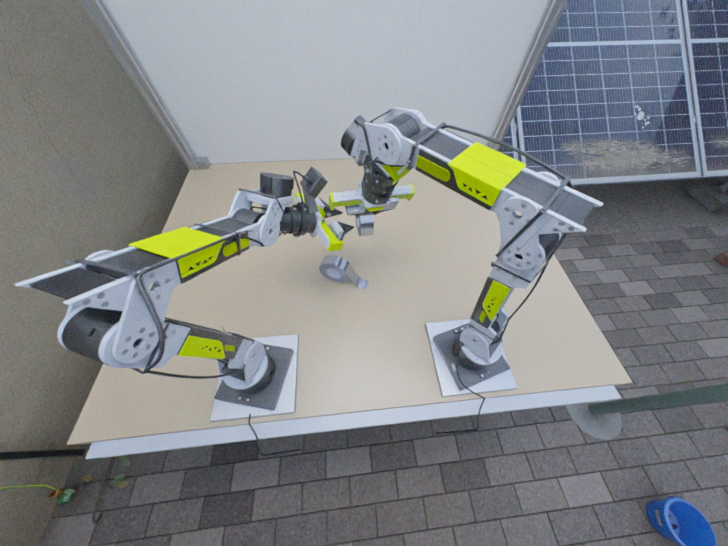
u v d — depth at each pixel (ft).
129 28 2.418
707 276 5.679
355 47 2.687
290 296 2.496
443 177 1.134
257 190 1.606
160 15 2.366
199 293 2.495
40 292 3.478
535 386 2.095
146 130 5.621
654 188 7.257
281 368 2.047
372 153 1.425
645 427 4.085
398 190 1.801
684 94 5.230
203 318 2.357
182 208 3.114
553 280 2.653
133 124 5.280
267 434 1.890
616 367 2.190
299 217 1.723
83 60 4.349
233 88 2.883
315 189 1.620
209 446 3.840
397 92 3.074
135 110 5.364
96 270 0.848
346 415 1.965
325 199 3.249
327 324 2.348
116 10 2.317
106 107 4.699
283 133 3.344
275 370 2.038
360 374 2.119
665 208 6.819
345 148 1.489
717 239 6.277
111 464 3.708
